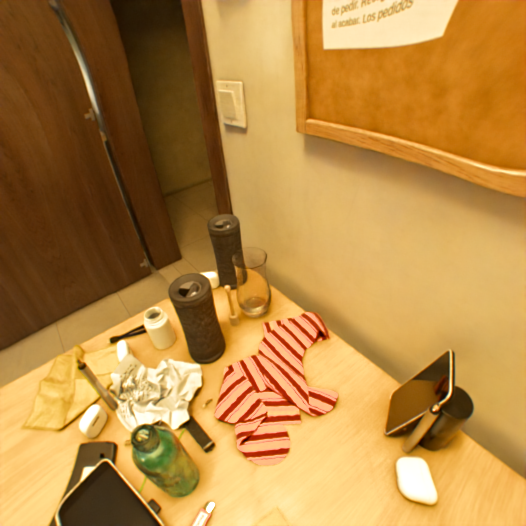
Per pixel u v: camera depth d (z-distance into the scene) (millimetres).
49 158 1386
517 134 257
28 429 512
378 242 469
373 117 367
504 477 404
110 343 661
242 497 411
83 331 1720
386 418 480
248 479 432
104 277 1867
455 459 415
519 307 328
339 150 450
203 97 664
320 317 653
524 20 243
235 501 408
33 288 1620
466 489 392
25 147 1295
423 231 398
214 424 504
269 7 416
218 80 605
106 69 1361
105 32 1289
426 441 418
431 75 286
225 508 401
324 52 372
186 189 3120
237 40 504
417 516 373
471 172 292
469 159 294
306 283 681
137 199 1787
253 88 536
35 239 1517
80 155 1475
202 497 415
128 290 1963
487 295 355
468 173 295
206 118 695
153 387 555
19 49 1170
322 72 392
